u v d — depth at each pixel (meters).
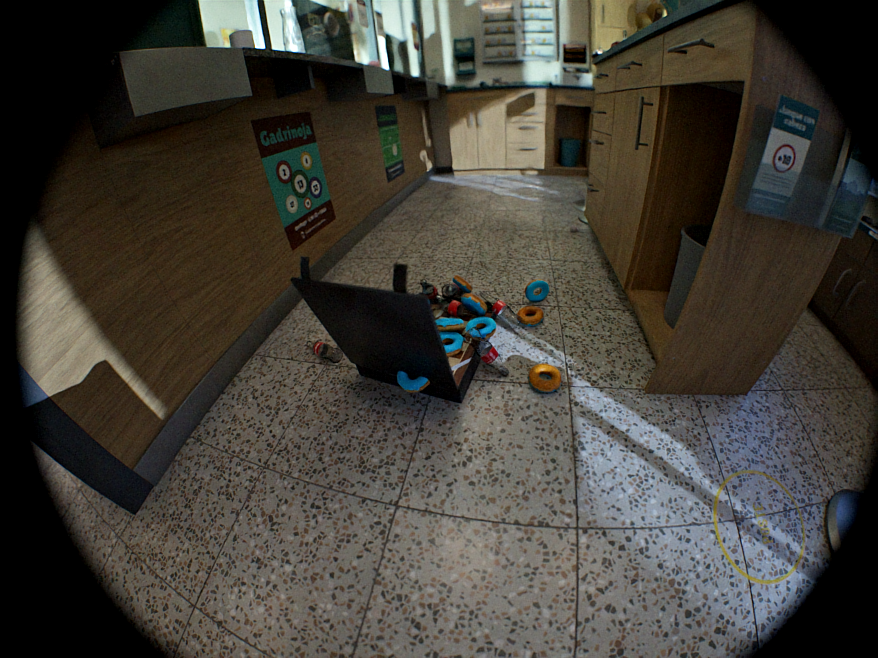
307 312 1.250
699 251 0.649
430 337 0.598
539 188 2.557
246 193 0.948
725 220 0.443
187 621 0.350
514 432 0.737
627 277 1.020
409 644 0.384
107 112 0.342
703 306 0.568
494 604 0.437
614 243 1.155
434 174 3.358
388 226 2.011
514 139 2.793
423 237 1.784
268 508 0.594
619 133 0.995
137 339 0.595
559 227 1.773
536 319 1.034
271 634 0.373
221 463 0.685
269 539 0.535
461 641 0.387
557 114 2.769
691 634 0.314
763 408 0.657
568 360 0.913
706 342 0.625
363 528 0.567
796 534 0.375
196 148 0.697
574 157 2.834
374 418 0.802
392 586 0.472
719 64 0.353
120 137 0.422
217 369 0.880
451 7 2.208
